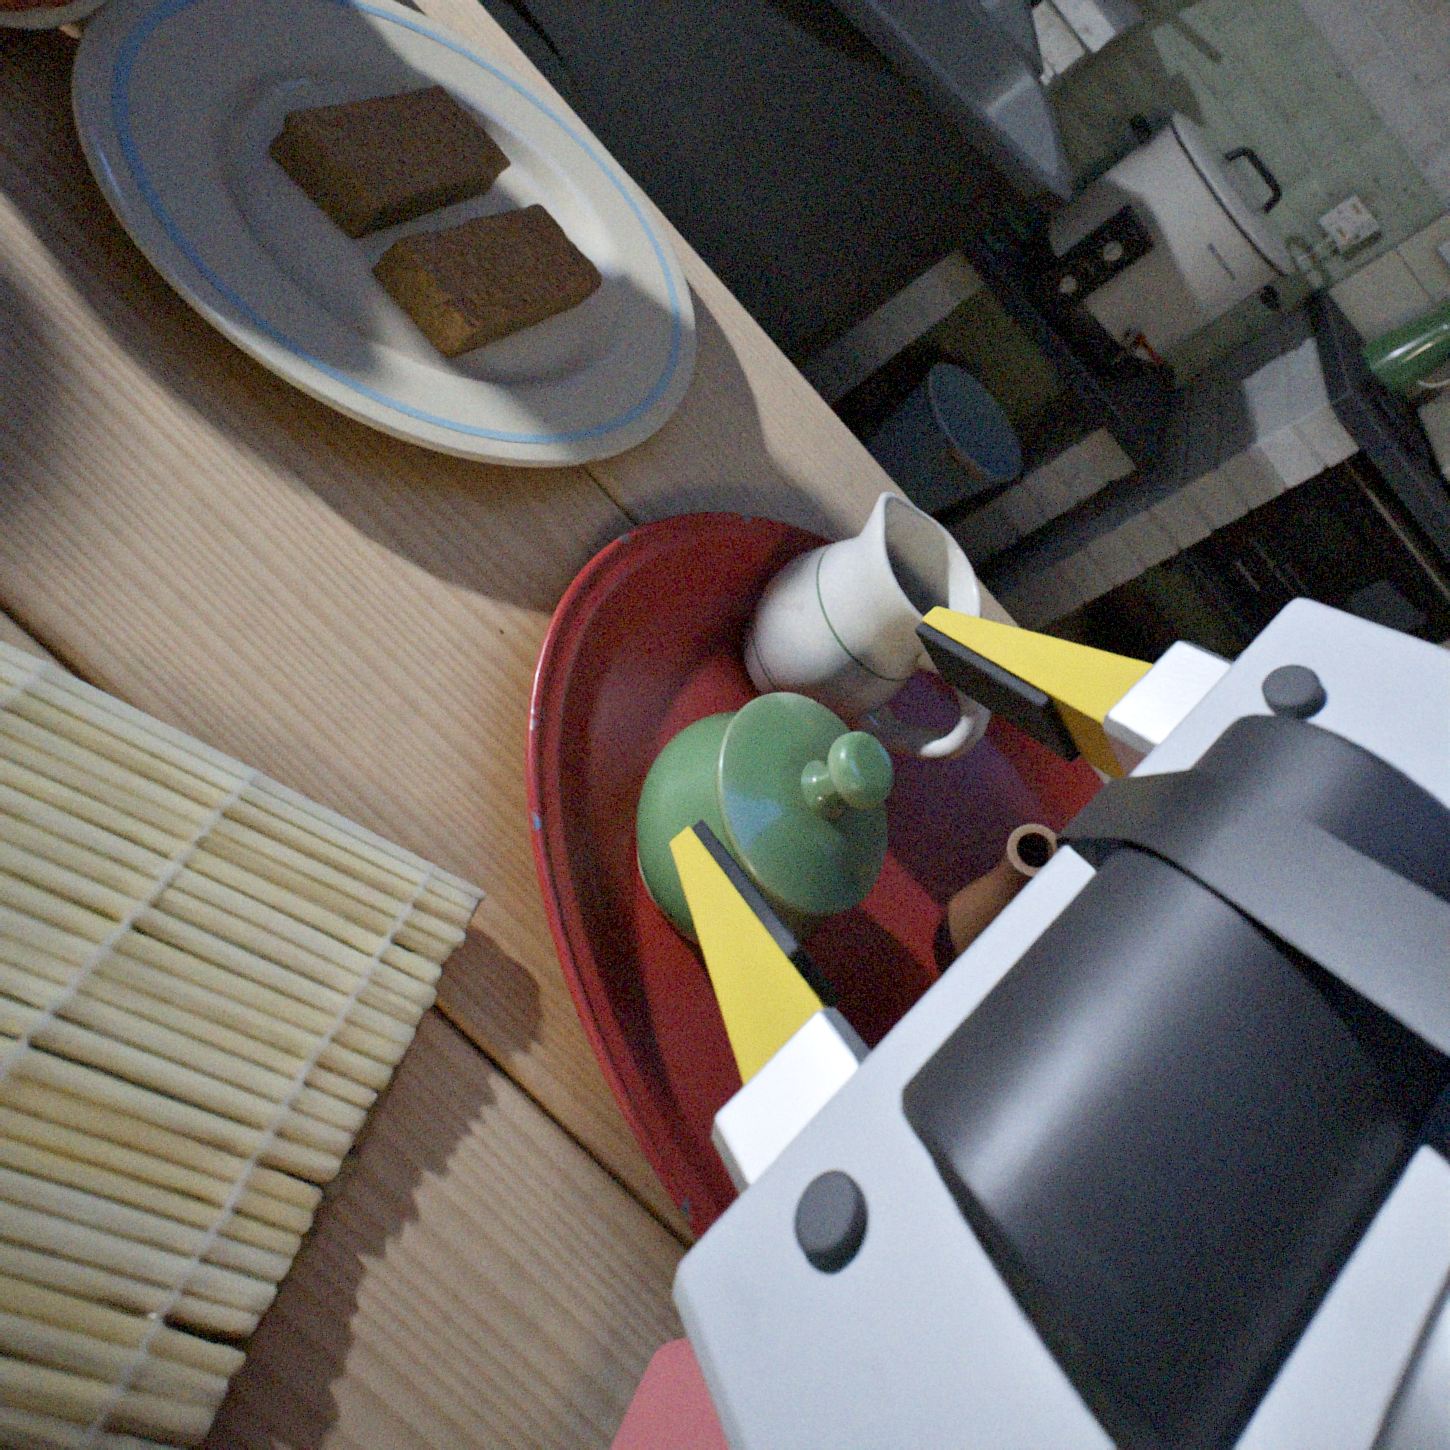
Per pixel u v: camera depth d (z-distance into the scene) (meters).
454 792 0.302
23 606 0.251
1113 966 0.076
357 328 0.357
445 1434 0.228
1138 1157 0.067
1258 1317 0.065
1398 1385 0.054
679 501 0.442
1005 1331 0.072
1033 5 2.062
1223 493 1.779
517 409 0.375
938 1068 0.078
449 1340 0.236
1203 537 1.824
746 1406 0.075
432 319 0.375
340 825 0.266
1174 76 2.044
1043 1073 0.072
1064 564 1.930
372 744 0.292
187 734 0.261
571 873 0.297
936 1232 0.079
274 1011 0.237
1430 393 2.143
